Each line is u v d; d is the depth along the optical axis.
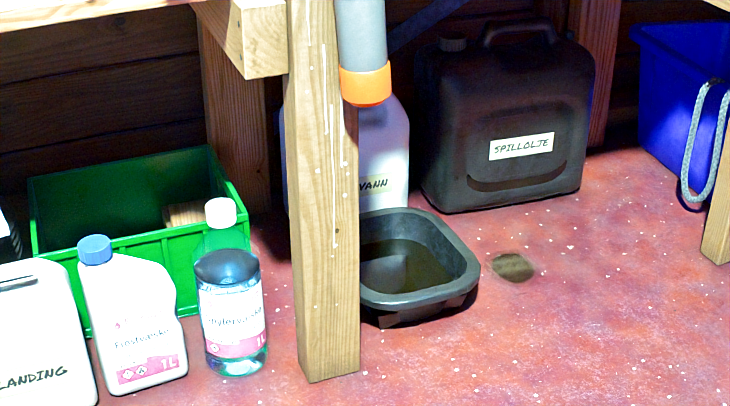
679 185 1.537
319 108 0.891
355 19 0.803
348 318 1.048
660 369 1.093
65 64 1.343
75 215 1.304
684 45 1.636
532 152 1.414
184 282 1.174
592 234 1.389
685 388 1.058
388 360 1.119
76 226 1.314
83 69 1.364
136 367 1.033
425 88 1.386
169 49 1.403
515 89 1.344
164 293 1.005
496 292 1.250
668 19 1.792
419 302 1.122
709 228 1.306
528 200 1.470
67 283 0.968
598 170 1.587
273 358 1.122
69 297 0.952
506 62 1.373
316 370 1.070
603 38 1.549
